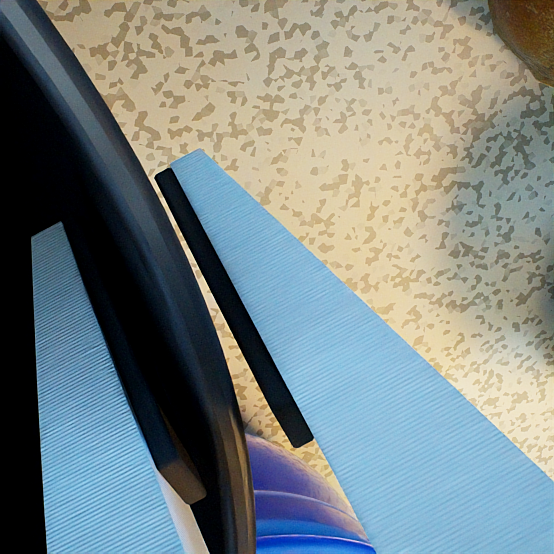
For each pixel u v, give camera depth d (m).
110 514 0.078
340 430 0.077
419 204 0.294
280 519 0.251
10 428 0.170
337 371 0.080
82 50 0.239
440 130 0.283
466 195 0.298
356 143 0.277
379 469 0.074
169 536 0.075
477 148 0.291
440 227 0.301
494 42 0.274
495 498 0.069
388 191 0.289
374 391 0.078
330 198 0.284
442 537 0.069
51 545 0.078
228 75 0.255
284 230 0.092
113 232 0.093
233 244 0.093
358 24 0.258
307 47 0.257
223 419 0.082
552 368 0.350
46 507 0.080
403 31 0.263
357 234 0.293
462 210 0.301
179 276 0.074
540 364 0.347
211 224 0.095
